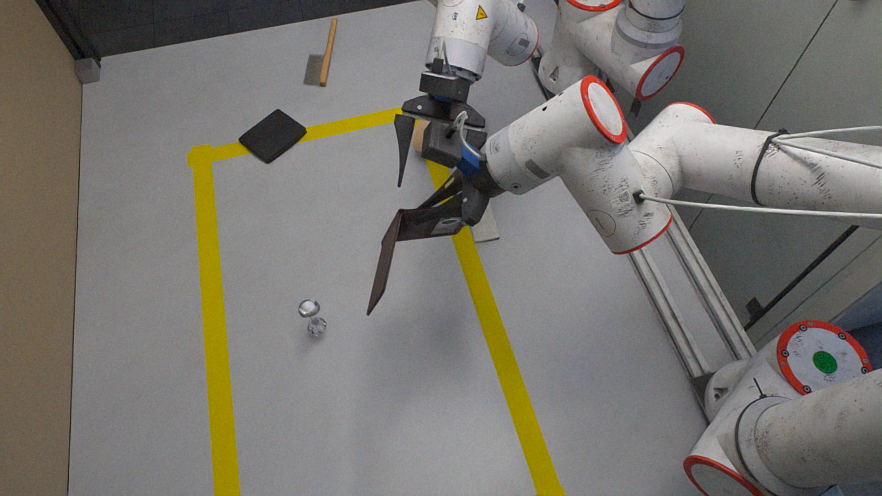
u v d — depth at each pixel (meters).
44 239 1.039
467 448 0.964
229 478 0.939
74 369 1.028
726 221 1.679
